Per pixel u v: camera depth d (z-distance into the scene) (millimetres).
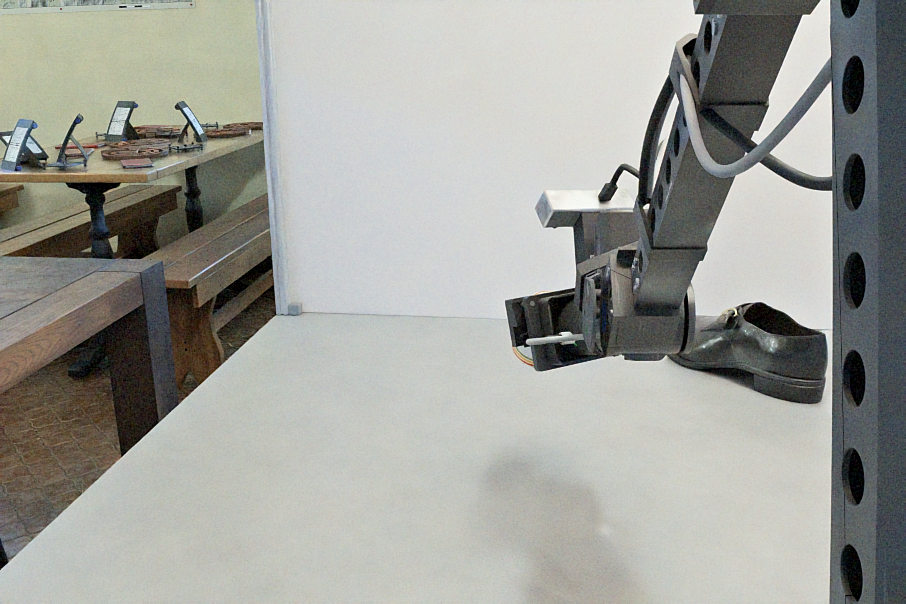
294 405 1120
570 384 1175
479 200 1391
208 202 4479
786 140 1298
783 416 1068
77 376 3131
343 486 920
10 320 1307
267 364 1259
